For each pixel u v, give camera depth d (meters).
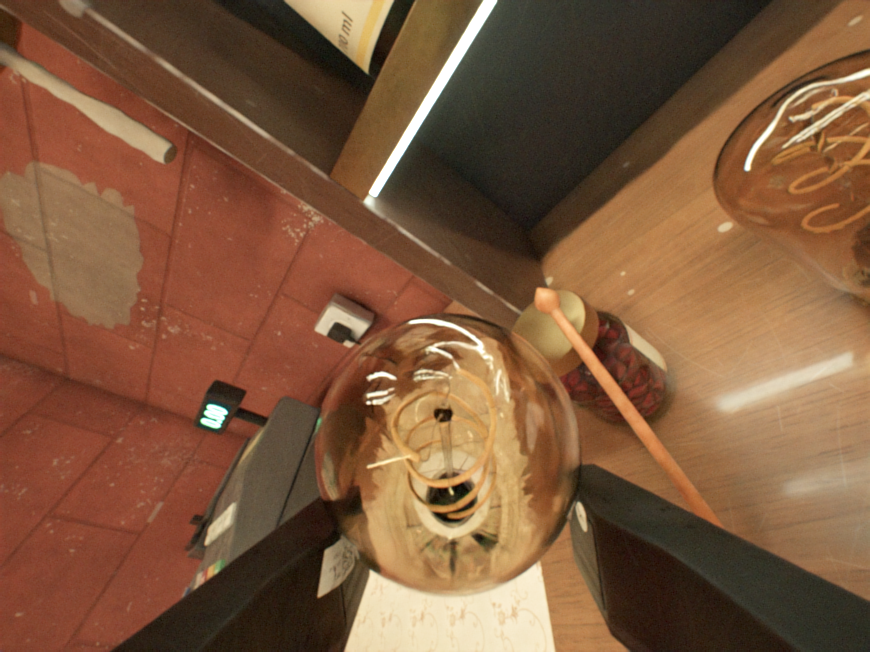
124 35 0.169
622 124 0.405
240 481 0.522
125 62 0.177
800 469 0.157
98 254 0.610
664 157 0.341
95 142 0.471
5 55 0.263
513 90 0.387
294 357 0.790
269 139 0.200
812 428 0.160
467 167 0.451
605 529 0.061
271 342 0.756
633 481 0.214
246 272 0.618
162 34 0.191
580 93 0.386
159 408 1.004
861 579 0.129
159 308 0.701
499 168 0.449
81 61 0.405
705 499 0.180
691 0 0.328
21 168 0.504
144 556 0.807
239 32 0.267
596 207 0.397
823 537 0.141
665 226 0.296
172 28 0.203
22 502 0.742
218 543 0.524
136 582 0.775
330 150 0.240
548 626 0.212
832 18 0.261
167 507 0.884
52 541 0.735
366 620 0.369
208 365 0.835
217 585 0.056
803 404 0.167
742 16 0.333
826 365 0.167
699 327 0.228
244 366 0.828
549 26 0.347
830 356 0.167
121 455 0.889
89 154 0.483
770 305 0.199
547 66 0.370
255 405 0.959
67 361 0.860
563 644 0.201
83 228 0.572
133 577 0.776
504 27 0.350
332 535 0.067
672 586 0.051
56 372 0.901
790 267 0.201
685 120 0.343
